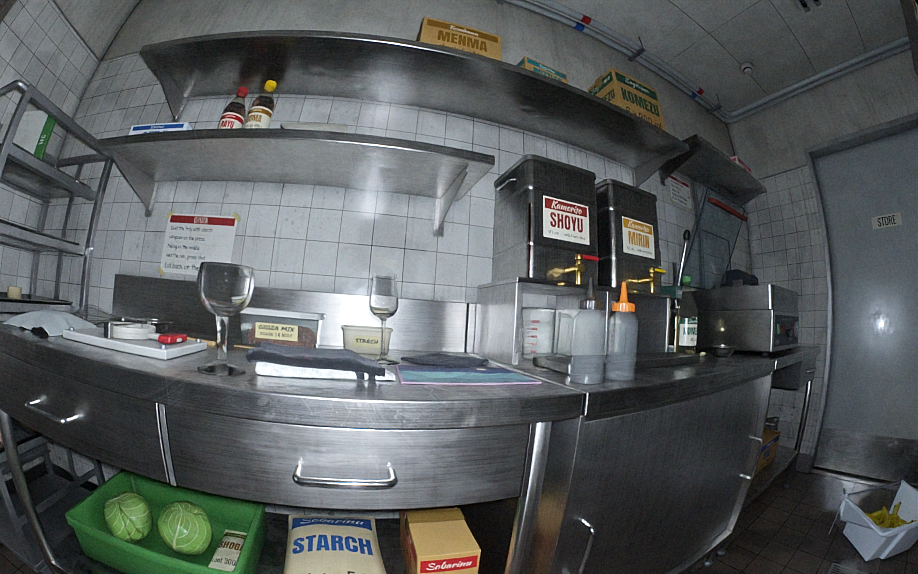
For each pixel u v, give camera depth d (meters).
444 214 0.965
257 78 0.802
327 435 0.368
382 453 0.385
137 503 0.442
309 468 0.357
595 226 0.861
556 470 0.496
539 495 0.458
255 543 0.556
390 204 0.999
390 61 0.797
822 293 1.074
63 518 0.336
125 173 0.598
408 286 1.000
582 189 0.858
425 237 1.023
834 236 1.031
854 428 0.739
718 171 1.276
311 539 0.604
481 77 0.861
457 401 0.403
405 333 0.959
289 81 0.847
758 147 1.479
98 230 0.697
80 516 0.295
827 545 0.373
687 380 0.530
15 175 0.302
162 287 0.757
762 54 0.943
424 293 1.012
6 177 0.282
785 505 0.775
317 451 0.363
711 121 1.635
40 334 0.267
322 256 0.935
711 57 1.174
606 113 0.946
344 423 0.364
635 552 0.507
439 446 0.405
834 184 0.983
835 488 0.650
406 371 0.576
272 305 0.859
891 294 0.612
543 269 0.804
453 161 0.766
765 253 1.514
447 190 0.954
